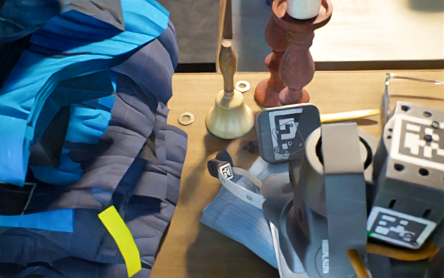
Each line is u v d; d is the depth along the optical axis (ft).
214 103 2.307
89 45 1.202
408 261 0.771
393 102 2.260
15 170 0.876
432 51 2.526
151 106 1.559
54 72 1.045
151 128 1.507
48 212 1.230
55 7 1.150
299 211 0.926
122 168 1.239
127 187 1.524
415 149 0.644
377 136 2.108
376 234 0.740
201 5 4.446
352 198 0.693
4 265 1.616
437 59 2.482
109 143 1.359
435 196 0.607
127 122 1.442
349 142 0.734
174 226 1.821
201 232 1.797
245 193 1.301
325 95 2.315
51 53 1.184
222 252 1.734
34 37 1.210
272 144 1.106
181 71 3.916
